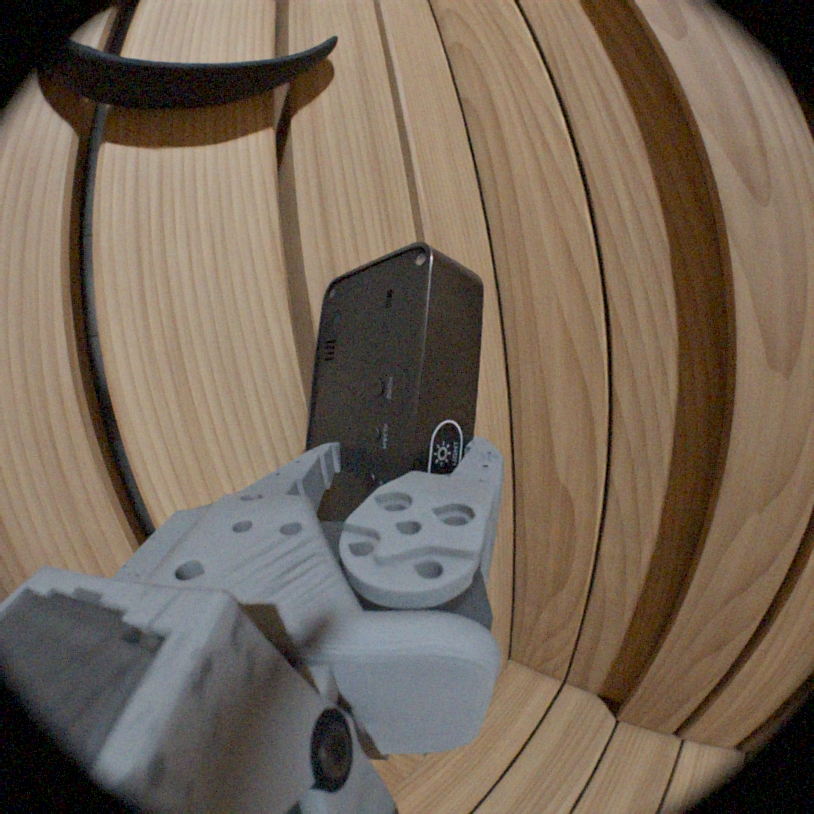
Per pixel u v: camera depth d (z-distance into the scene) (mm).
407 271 102
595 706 258
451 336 101
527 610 338
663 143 138
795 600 97
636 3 78
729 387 143
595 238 212
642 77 123
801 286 89
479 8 172
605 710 246
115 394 84
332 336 133
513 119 209
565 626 300
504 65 190
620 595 244
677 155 135
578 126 176
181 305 100
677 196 148
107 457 89
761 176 86
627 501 231
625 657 243
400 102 177
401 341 101
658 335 189
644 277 185
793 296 95
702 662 154
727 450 145
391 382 102
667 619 206
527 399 284
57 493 66
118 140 67
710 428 171
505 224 252
